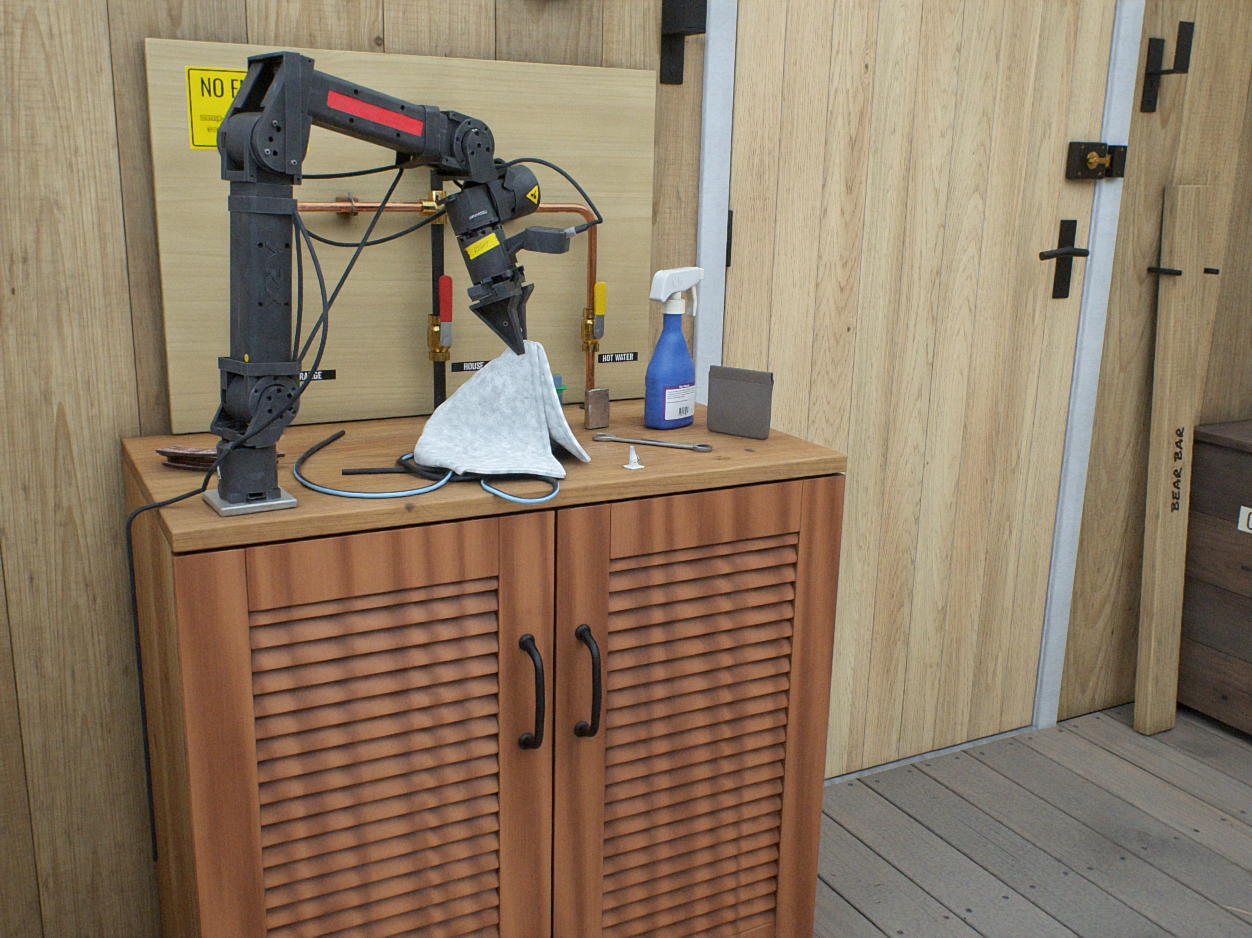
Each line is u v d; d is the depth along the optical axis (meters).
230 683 1.265
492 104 1.697
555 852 1.514
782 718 1.648
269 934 1.362
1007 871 2.071
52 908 1.693
